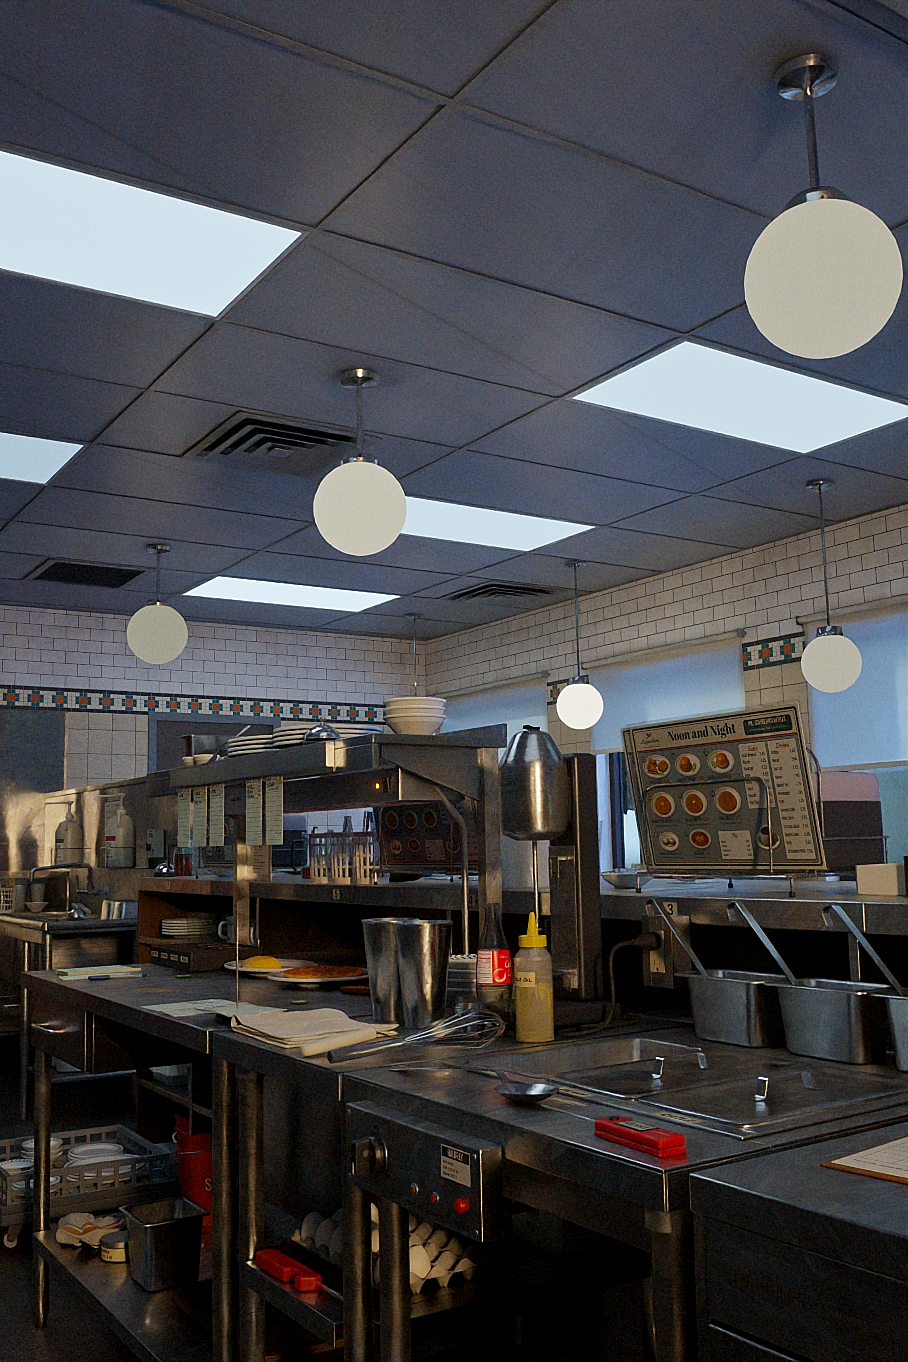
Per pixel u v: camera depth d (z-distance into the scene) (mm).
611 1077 1551
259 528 5896
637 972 2709
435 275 3309
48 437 4517
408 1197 1434
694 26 2298
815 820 1918
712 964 2519
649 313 3576
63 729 7658
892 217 3035
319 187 2848
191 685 8164
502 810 2066
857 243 2230
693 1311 1158
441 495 5408
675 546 6431
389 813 3028
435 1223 2060
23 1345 2884
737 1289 1056
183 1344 2302
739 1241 1058
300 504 5500
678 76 2453
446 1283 1821
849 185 2881
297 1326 2355
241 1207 1980
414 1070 1658
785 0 2226
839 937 2252
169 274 3268
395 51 2357
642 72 2438
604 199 2929
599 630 7508
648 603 7145
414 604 7838
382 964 2138
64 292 3354
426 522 5859
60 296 3378
